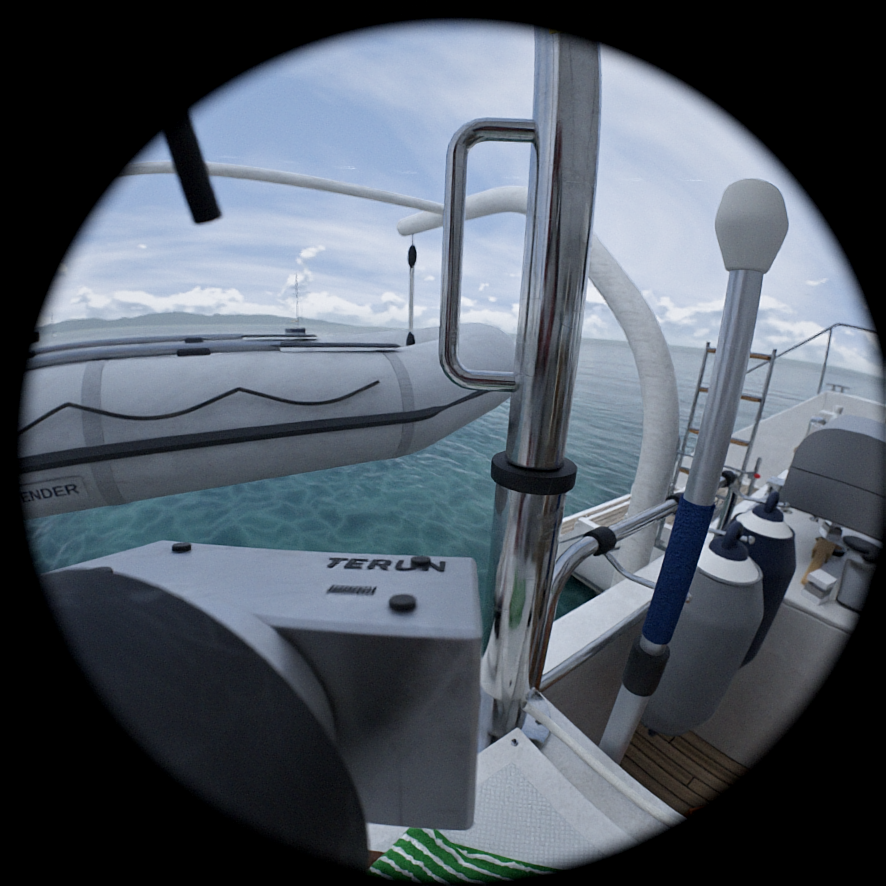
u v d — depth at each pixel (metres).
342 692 0.071
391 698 0.071
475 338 1.729
